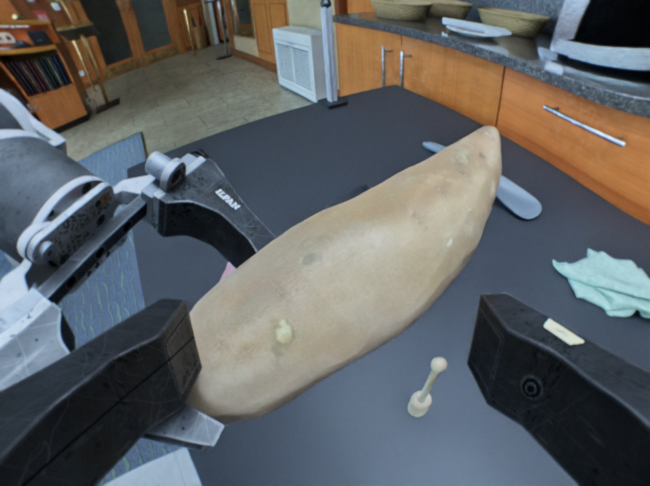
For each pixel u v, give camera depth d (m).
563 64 0.655
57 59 2.904
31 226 0.100
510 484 0.245
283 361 0.100
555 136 0.685
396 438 0.298
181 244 0.523
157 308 0.090
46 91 2.951
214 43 5.678
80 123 3.361
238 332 0.103
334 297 0.101
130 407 0.070
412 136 0.731
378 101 0.892
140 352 0.073
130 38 4.906
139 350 0.073
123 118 3.170
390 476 0.269
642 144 0.514
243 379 0.101
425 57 0.944
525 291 0.411
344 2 2.151
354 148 0.702
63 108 3.109
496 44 0.774
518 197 0.547
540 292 0.406
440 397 0.325
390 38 1.030
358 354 0.105
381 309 0.102
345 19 1.138
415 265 0.105
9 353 0.083
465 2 1.151
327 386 0.346
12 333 0.087
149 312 0.088
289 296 0.101
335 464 0.283
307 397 0.338
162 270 0.484
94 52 4.697
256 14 3.423
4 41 2.902
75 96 3.118
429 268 0.106
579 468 0.055
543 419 0.065
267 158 0.697
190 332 0.096
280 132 0.783
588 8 0.605
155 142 2.540
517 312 0.082
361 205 0.118
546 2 0.965
